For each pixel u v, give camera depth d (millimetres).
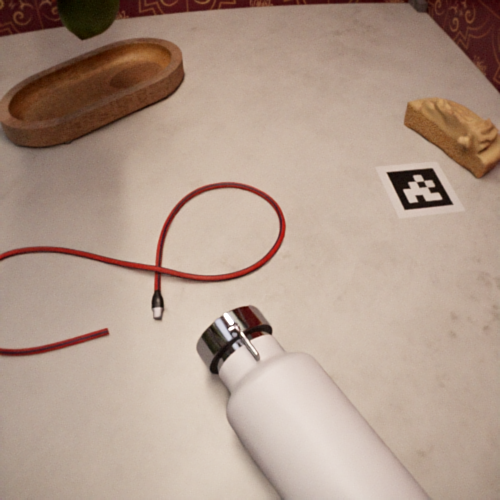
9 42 704
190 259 442
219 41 693
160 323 400
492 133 497
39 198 488
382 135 560
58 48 686
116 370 373
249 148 540
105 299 413
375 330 399
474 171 515
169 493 315
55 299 412
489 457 330
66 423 344
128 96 552
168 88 589
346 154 537
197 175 511
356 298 419
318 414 281
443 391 365
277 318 405
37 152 534
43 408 350
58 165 520
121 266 436
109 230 462
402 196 497
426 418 351
